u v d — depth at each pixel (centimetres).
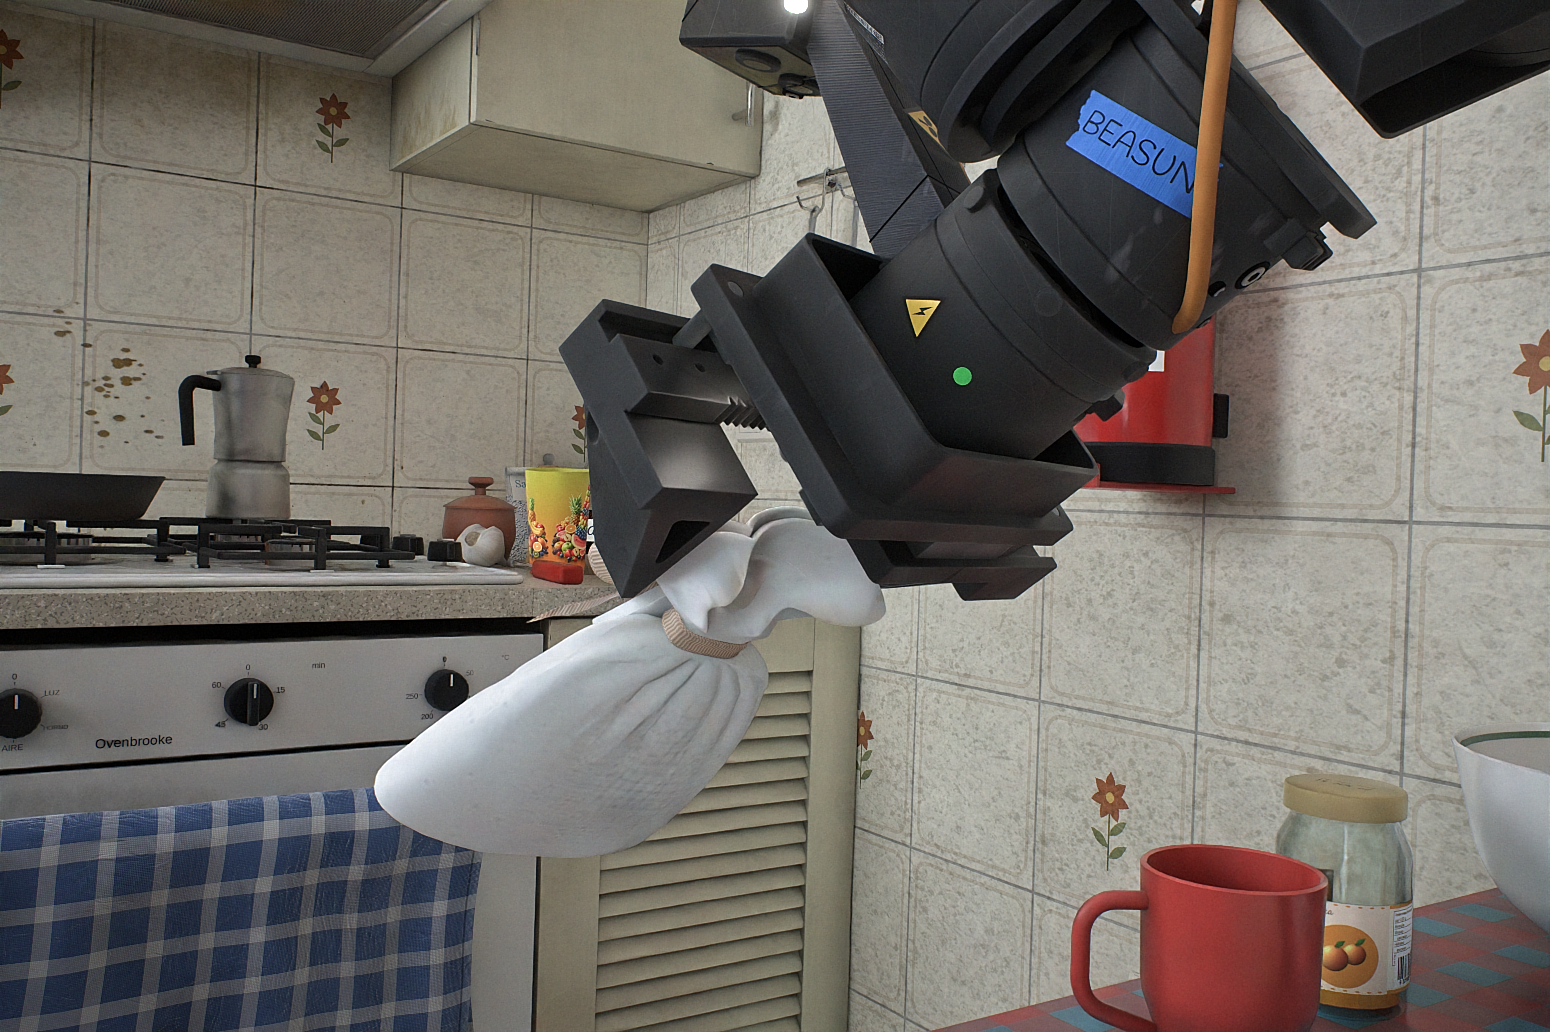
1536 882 71.0
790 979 161.1
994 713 145.0
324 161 185.5
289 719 127.2
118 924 112.5
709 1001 154.5
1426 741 104.6
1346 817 67.0
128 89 171.7
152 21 169.5
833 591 35.8
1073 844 135.0
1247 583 118.6
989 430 29.3
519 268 201.8
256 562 151.4
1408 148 107.0
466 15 163.6
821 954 162.6
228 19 169.3
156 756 120.8
